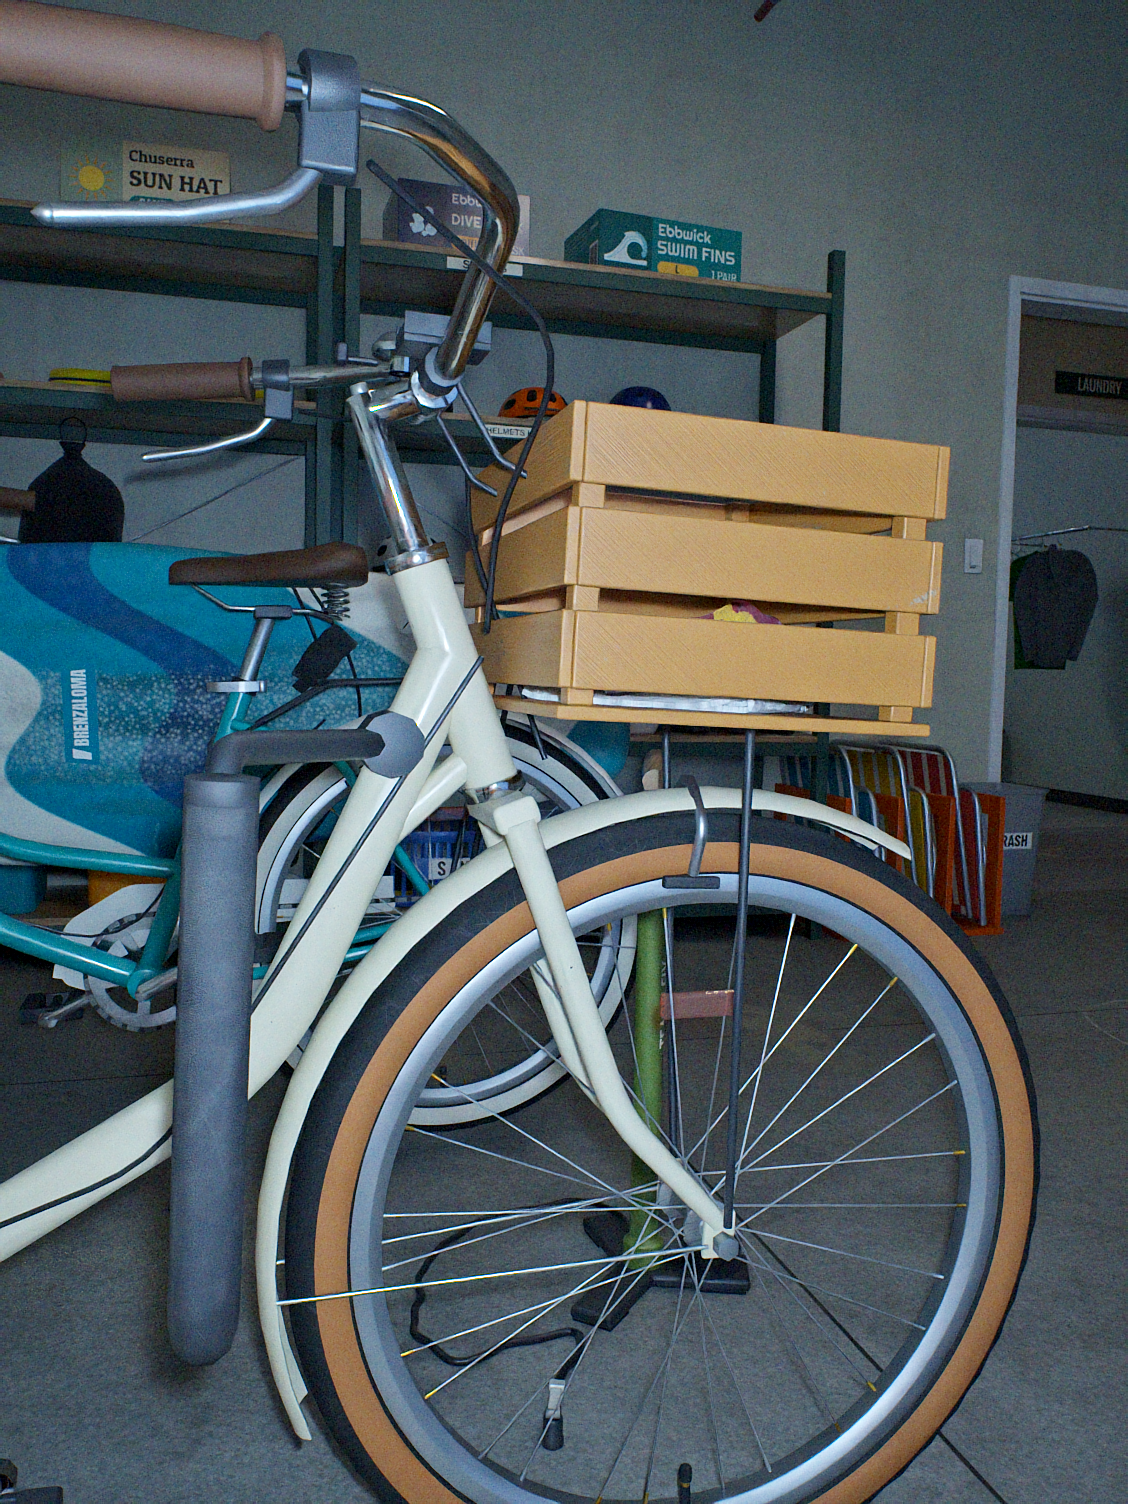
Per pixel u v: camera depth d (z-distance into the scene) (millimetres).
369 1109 896
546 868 880
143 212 535
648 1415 1251
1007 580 4181
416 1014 898
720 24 3762
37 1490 767
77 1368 1311
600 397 3748
